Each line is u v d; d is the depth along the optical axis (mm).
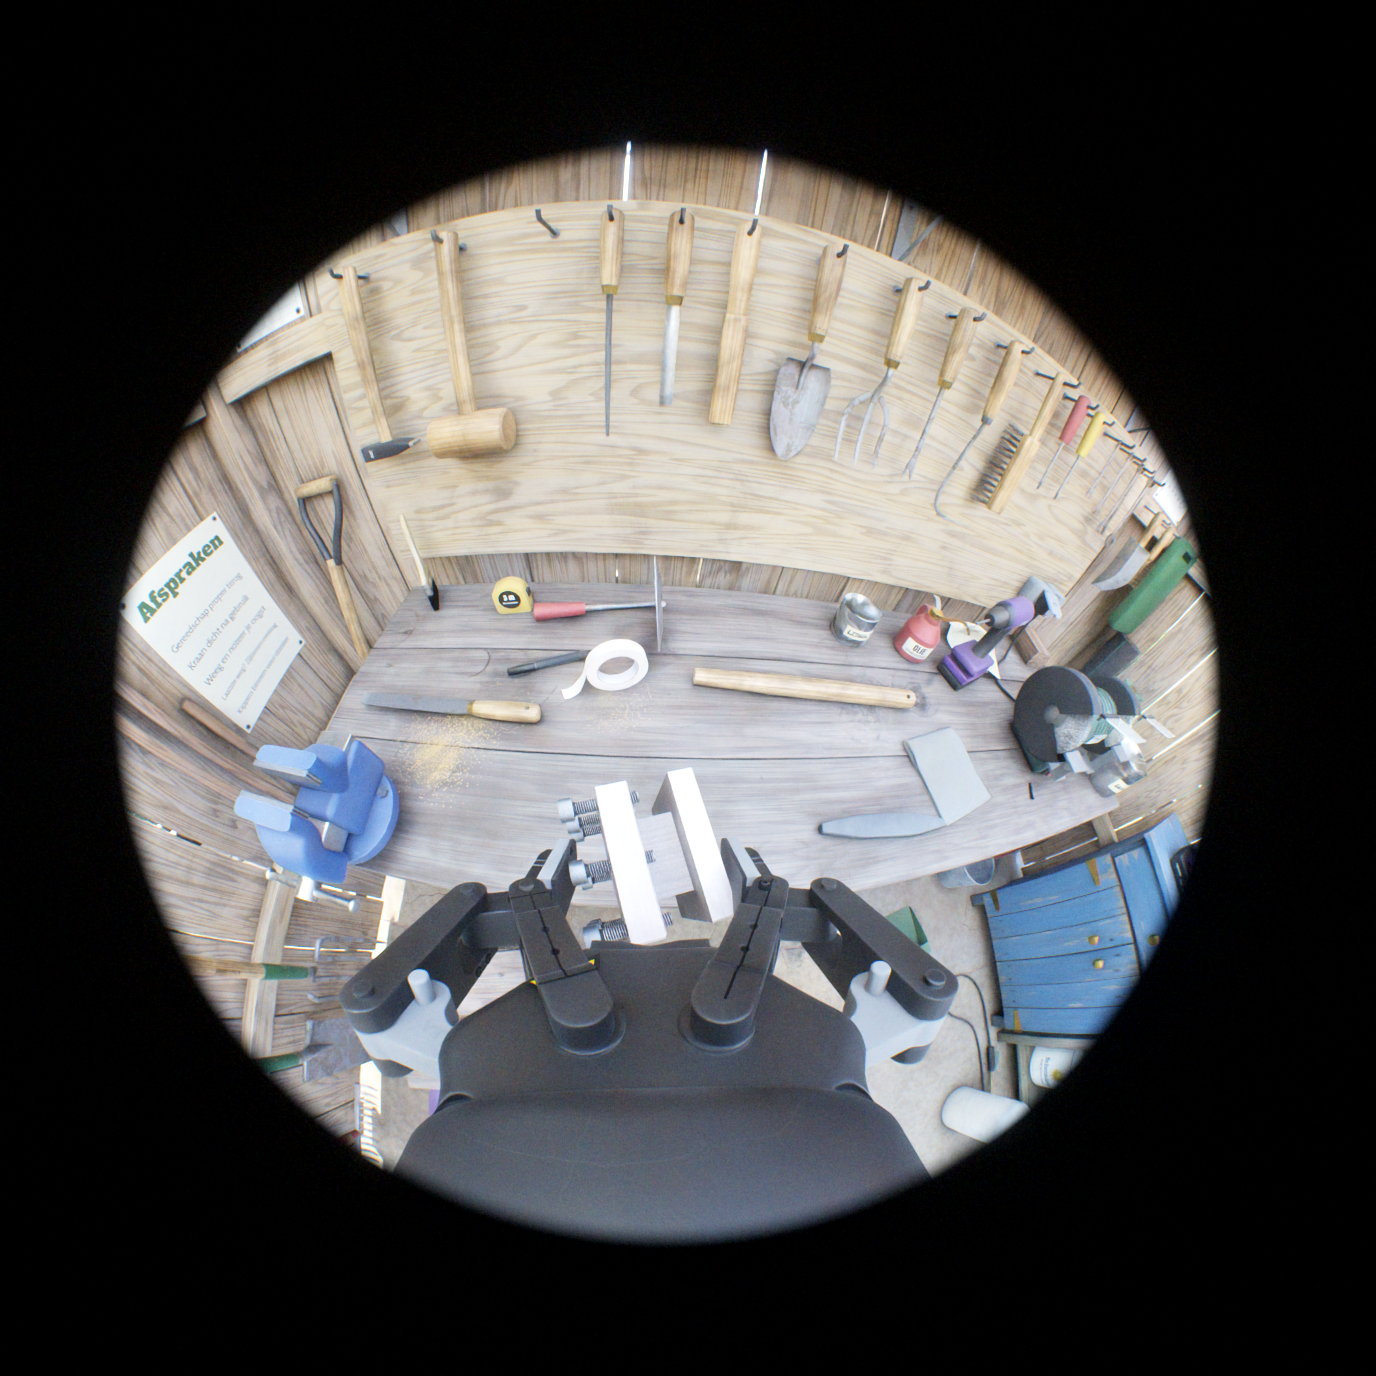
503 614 638
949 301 235
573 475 514
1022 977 704
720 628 656
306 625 672
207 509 315
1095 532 466
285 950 477
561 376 381
